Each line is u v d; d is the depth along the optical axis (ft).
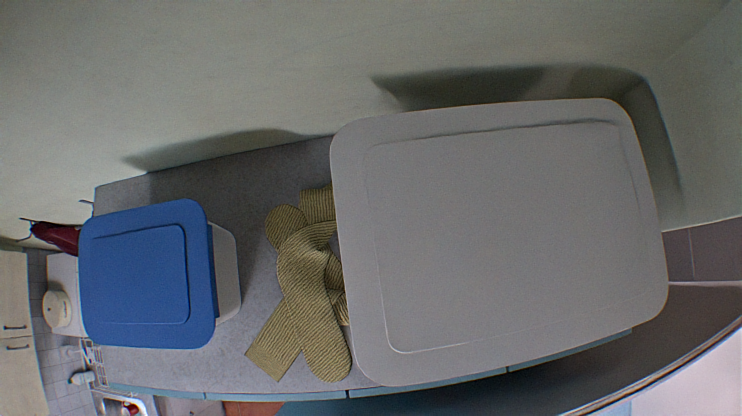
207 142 1.764
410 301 1.135
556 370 2.138
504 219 1.181
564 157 1.221
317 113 1.686
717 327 1.589
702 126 1.171
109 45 0.811
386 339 1.121
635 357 1.836
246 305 1.805
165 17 0.800
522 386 2.042
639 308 1.100
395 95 1.618
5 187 1.450
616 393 1.499
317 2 0.918
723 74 0.934
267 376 1.722
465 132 1.259
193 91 1.245
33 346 2.735
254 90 1.355
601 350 2.214
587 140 1.233
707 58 1.009
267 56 1.143
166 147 1.698
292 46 1.116
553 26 1.124
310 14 0.967
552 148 1.229
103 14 0.674
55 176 1.612
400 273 1.155
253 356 1.732
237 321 1.788
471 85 1.594
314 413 2.196
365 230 1.197
